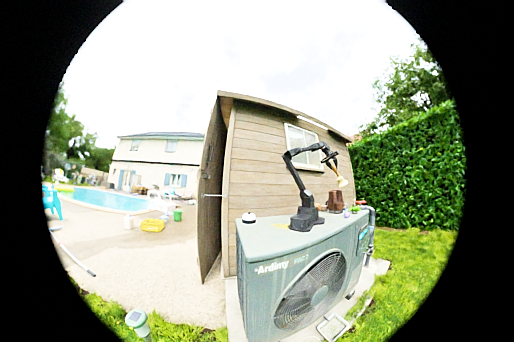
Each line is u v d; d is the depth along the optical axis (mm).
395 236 614
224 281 620
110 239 497
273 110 1215
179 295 362
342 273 303
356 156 1801
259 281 207
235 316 301
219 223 1176
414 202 565
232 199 851
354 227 372
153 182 6332
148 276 396
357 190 1789
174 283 452
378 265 400
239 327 228
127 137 5647
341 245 321
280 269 231
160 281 411
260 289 200
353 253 343
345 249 326
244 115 1066
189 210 3403
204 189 816
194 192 7307
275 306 186
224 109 1312
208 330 179
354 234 365
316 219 447
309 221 393
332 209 576
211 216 939
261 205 912
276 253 235
